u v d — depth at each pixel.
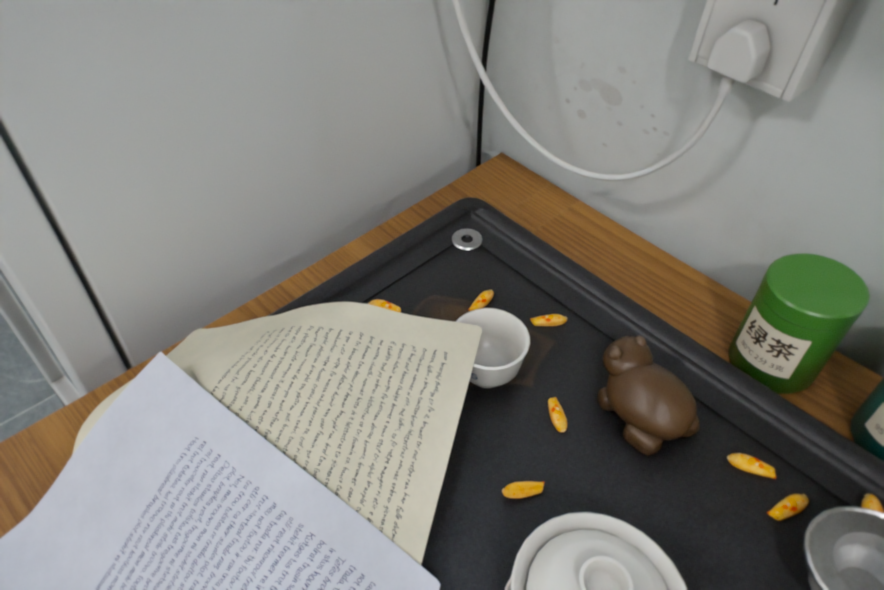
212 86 0.603
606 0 0.673
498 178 0.805
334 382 0.530
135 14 0.533
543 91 0.784
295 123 0.682
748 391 0.578
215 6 0.569
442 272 0.675
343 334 0.563
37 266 0.592
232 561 0.466
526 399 0.580
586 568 0.408
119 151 0.580
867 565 0.487
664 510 0.520
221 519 0.478
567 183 0.826
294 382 0.532
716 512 0.520
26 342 1.168
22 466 0.573
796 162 0.617
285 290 0.693
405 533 0.477
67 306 0.631
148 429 0.525
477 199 0.729
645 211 0.761
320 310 0.588
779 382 0.604
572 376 0.595
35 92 0.517
